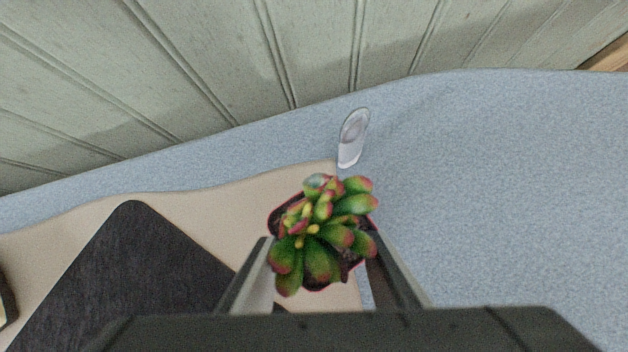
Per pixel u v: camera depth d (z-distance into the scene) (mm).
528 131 202
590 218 180
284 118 230
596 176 187
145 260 205
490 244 182
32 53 170
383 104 223
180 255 203
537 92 210
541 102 207
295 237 110
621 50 370
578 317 164
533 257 177
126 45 179
